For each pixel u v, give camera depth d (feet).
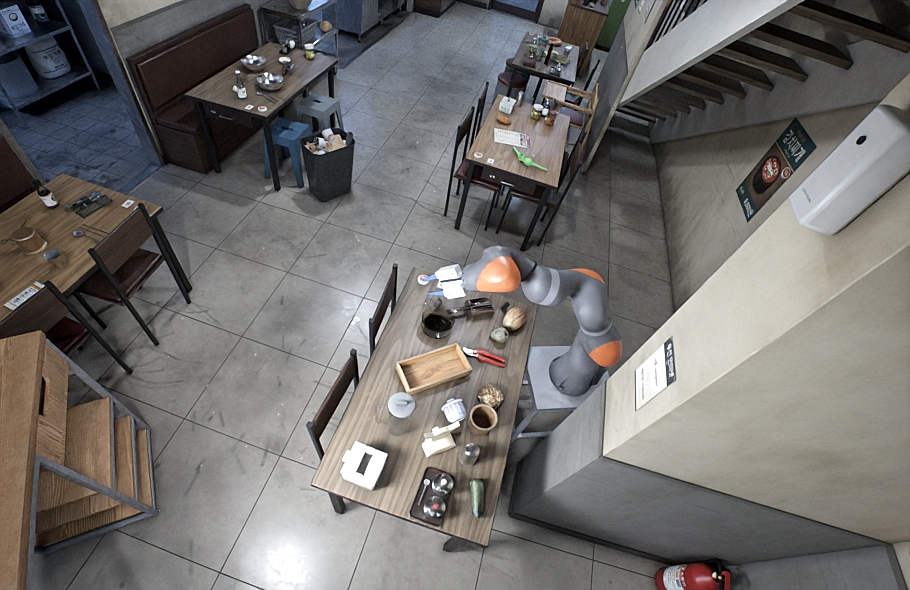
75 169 10.642
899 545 4.168
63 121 11.803
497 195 12.108
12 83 10.816
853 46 6.951
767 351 2.580
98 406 5.681
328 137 10.530
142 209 6.583
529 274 4.687
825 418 2.924
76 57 12.650
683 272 11.208
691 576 6.059
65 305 5.742
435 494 5.033
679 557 6.630
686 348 3.459
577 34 18.788
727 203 9.989
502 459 5.457
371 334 6.152
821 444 3.184
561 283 4.699
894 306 2.071
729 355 2.864
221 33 11.291
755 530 4.899
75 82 13.161
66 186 7.115
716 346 3.050
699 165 12.170
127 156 11.290
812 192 2.204
